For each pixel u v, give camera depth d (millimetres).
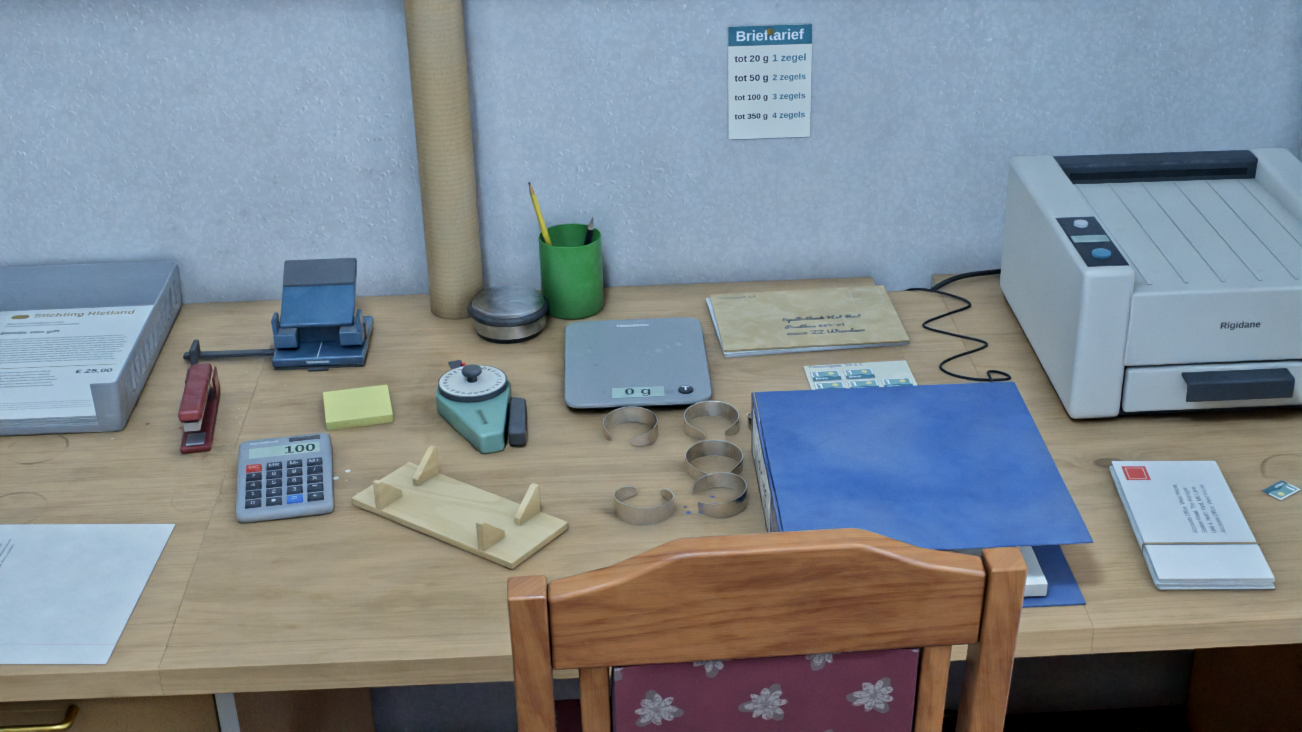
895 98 2162
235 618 1611
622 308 2202
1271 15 2133
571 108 2149
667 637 1319
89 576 1677
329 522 1759
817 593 1304
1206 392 1859
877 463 1700
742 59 2128
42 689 1547
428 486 1801
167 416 1970
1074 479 1802
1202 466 1794
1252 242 1945
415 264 2238
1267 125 2201
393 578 1666
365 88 2125
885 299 2188
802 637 1330
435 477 1818
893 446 1729
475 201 2138
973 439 1738
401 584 1656
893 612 1322
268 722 1778
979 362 2046
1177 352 1866
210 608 1626
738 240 2243
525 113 2149
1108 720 2611
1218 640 1582
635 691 1351
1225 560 1637
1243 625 1575
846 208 2229
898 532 1588
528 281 2256
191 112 2128
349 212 2200
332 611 1618
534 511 1743
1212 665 2478
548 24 2098
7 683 1542
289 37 2090
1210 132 2202
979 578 1308
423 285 2252
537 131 2161
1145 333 1853
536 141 2167
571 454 1872
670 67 2130
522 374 2044
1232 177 2121
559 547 1708
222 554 1709
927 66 2144
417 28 2012
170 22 2075
